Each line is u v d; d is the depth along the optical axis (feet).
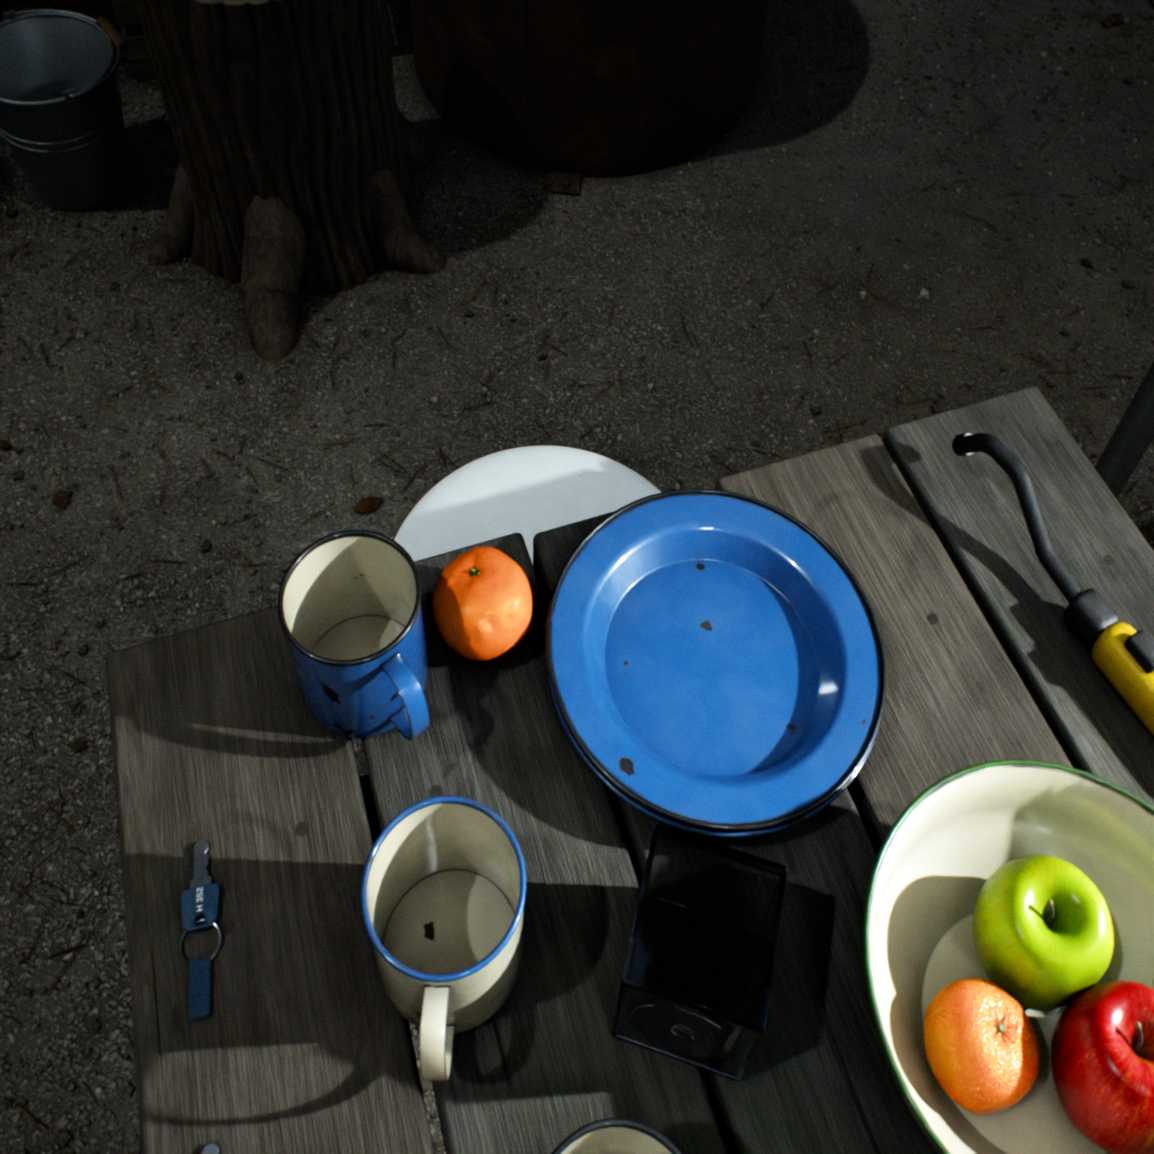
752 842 2.231
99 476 5.843
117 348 6.343
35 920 4.595
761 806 2.170
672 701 2.354
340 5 5.704
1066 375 6.590
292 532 5.708
